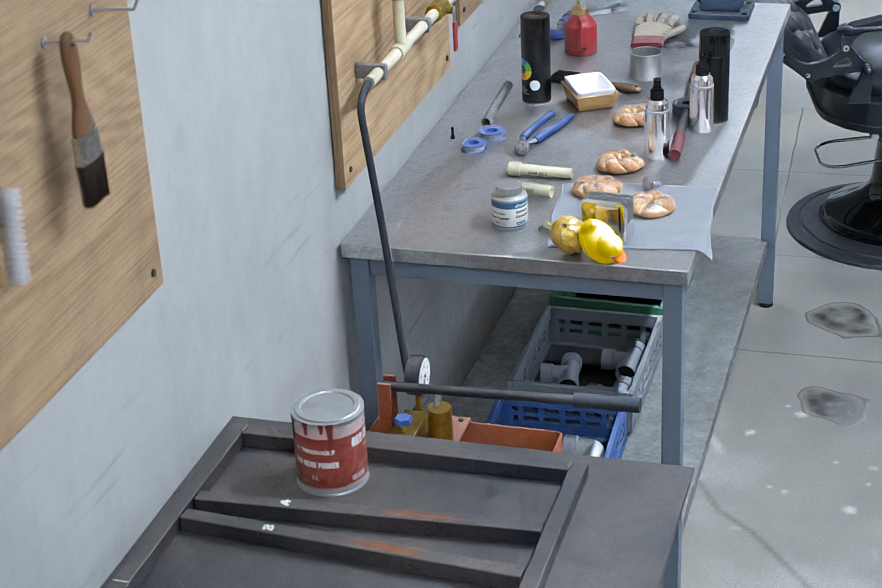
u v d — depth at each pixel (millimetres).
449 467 2642
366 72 3235
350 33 3200
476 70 4136
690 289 4491
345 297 3368
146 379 2548
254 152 2868
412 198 3456
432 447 2658
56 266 2224
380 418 3089
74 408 2342
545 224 3297
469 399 4036
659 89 3527
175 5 2534
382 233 3219
